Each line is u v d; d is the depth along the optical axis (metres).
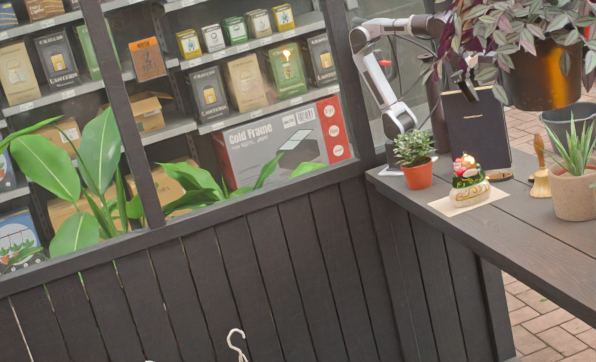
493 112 2.506
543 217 2.207
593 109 5.173
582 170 2.138
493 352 3.172
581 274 1.907
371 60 2.671
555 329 3.546
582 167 2.129
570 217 2.147
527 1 1.844
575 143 2.170
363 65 2.663
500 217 2.264
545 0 1.841
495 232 2.191
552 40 1.856
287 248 2.983
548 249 2.046
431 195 2.502
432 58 2.728
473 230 2.230
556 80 1.899
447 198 2.455
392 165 2.739
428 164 2.533
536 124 5.802
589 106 5.198
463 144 2.567
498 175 2.497
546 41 1.857
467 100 2.496
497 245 2.124
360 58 2.659
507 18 1.754
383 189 2.697
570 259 1.979
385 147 2.729
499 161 2.555
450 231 2.317
